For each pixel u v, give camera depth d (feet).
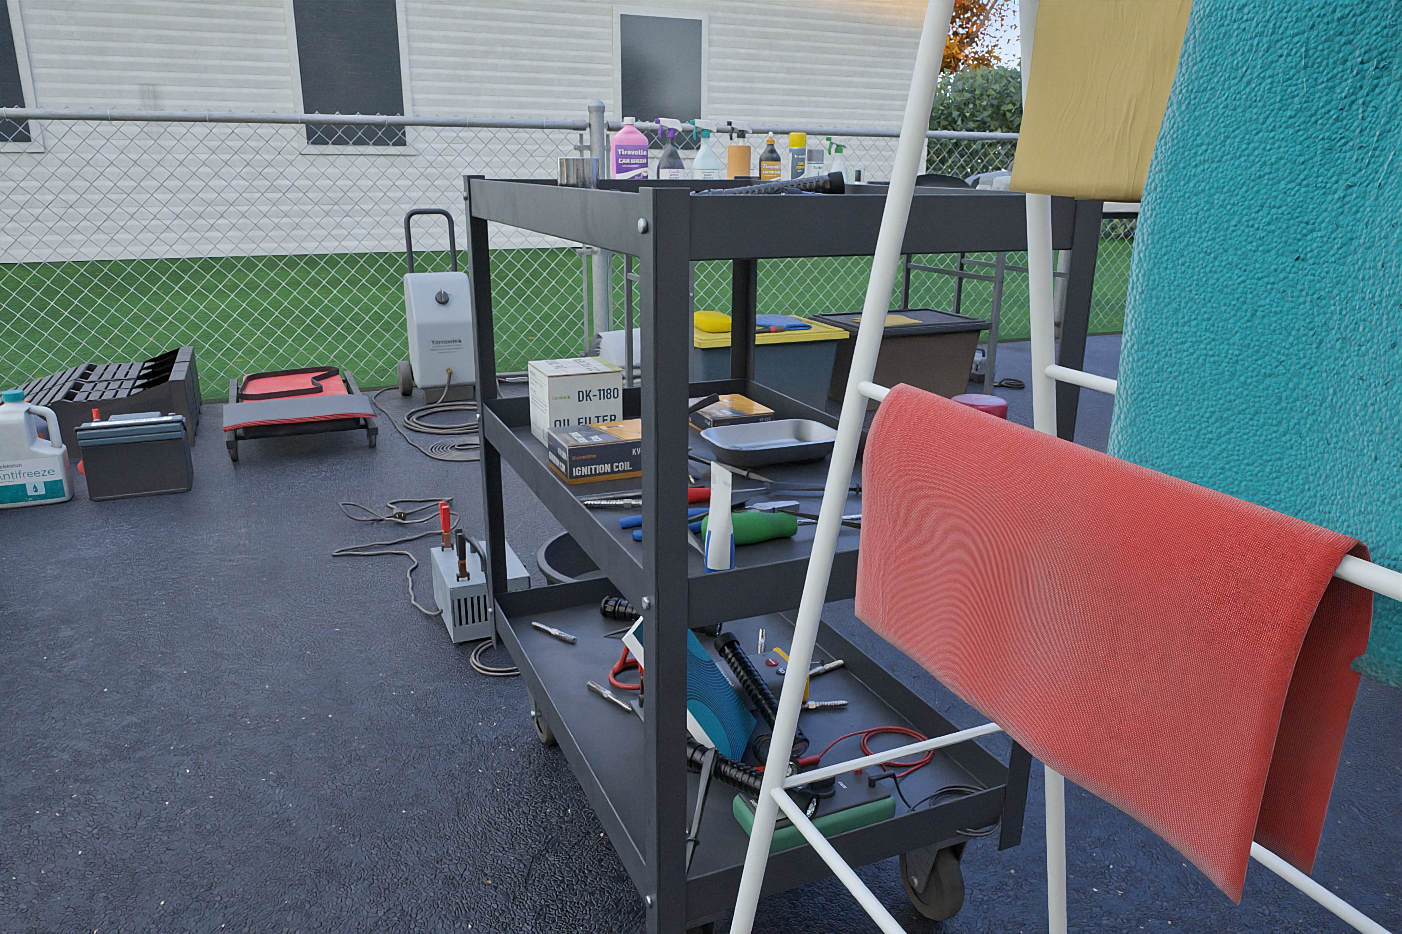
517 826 4.375
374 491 8.785
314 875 4.055
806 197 2.541
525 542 7.646
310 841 4.258
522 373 13.165
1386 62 1.175
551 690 4.416
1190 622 1.350
